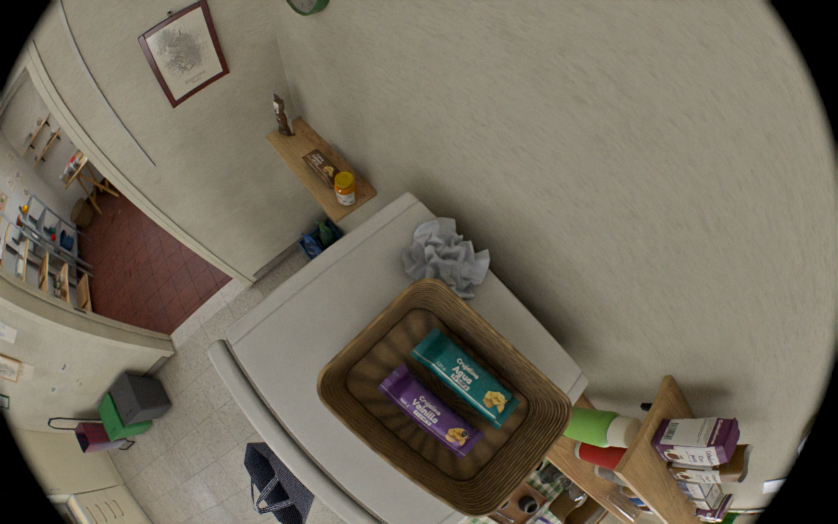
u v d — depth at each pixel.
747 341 0.153
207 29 0.480
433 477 0.320
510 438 0.389
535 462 0.295
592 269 0.394
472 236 0.639
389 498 0.338
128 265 1.715
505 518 0.767
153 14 0.292
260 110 0.923
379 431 0.356
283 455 0.350
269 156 1.157
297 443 0.375
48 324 0.383
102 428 0.793
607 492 0.493
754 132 0.080
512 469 0.316
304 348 0.431
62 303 0.539
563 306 0.515
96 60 0.227
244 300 1.783
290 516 0.985
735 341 0.176
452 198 0.604
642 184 0.243
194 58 0.527
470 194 0.544
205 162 0.890
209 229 1.164
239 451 1.335
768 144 0.068
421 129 0.525
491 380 0.380
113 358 0.942
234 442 1.356
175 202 0.884
